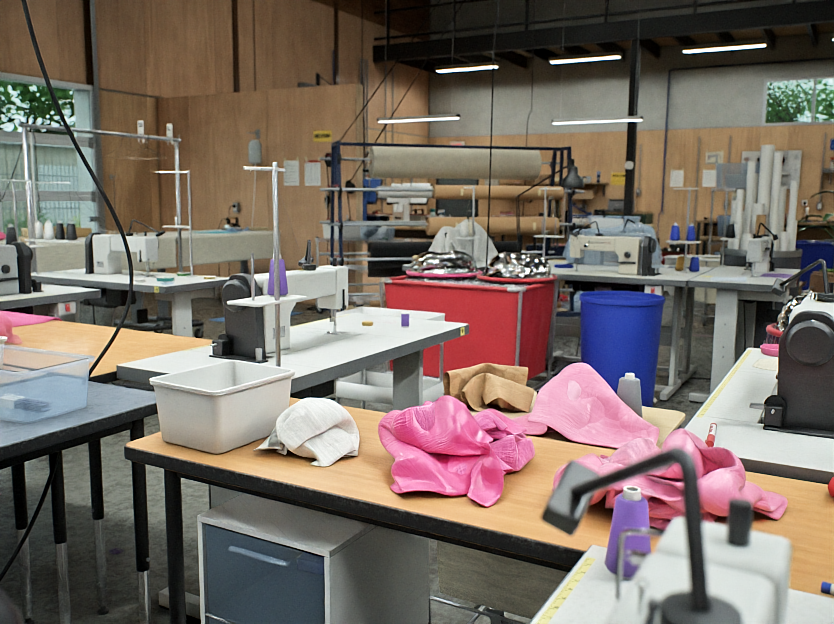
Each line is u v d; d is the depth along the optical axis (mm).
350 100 8522
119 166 9507
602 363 4471
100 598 2345
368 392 3368
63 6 8689
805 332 1610
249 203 9386
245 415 1567
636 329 4387
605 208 14500
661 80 13757
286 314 2461
